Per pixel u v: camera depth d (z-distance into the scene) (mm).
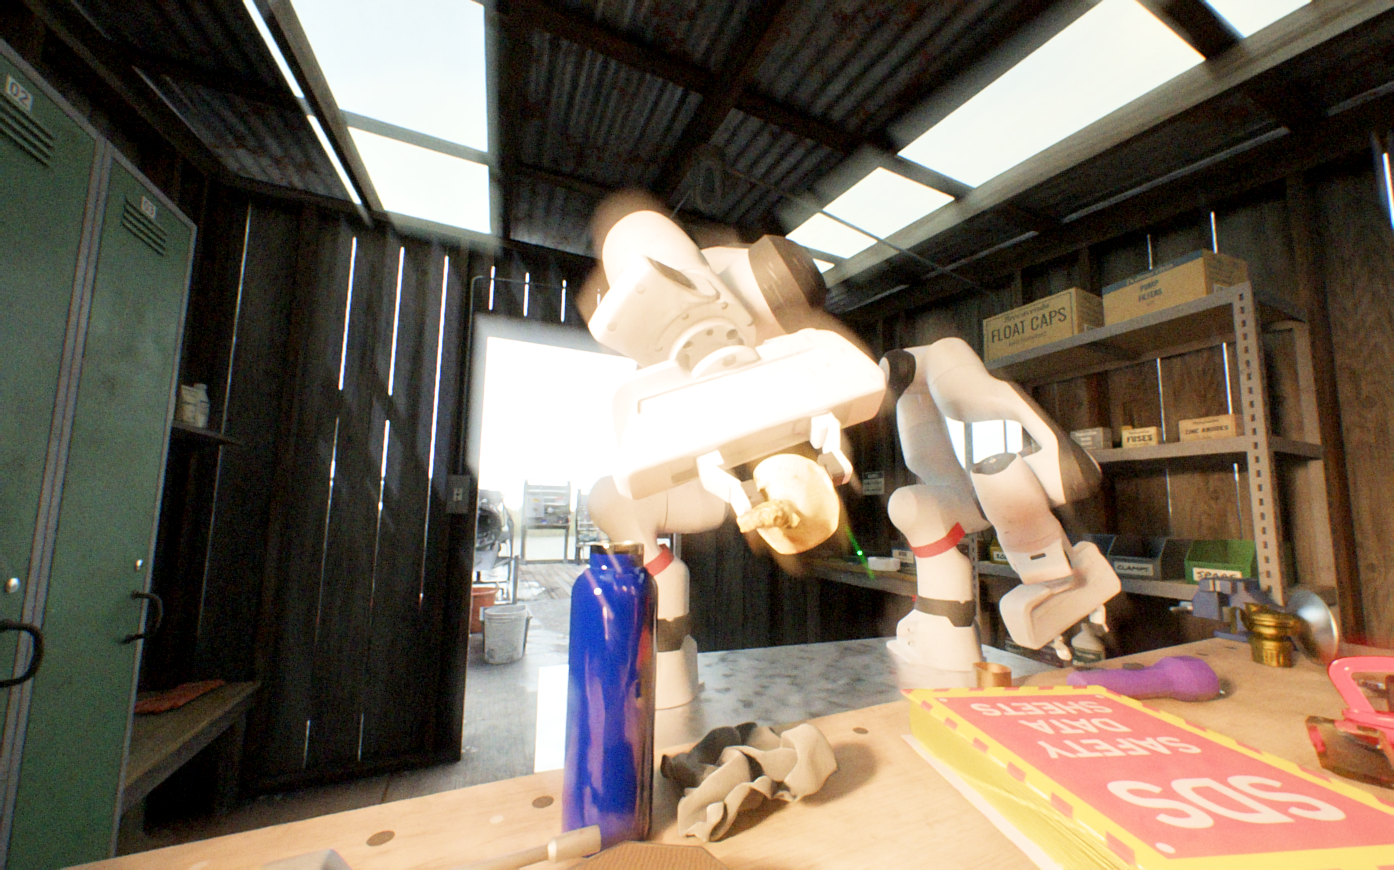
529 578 8087
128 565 992
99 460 903
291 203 2131
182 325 1114
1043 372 2154
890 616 3022
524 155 2005
